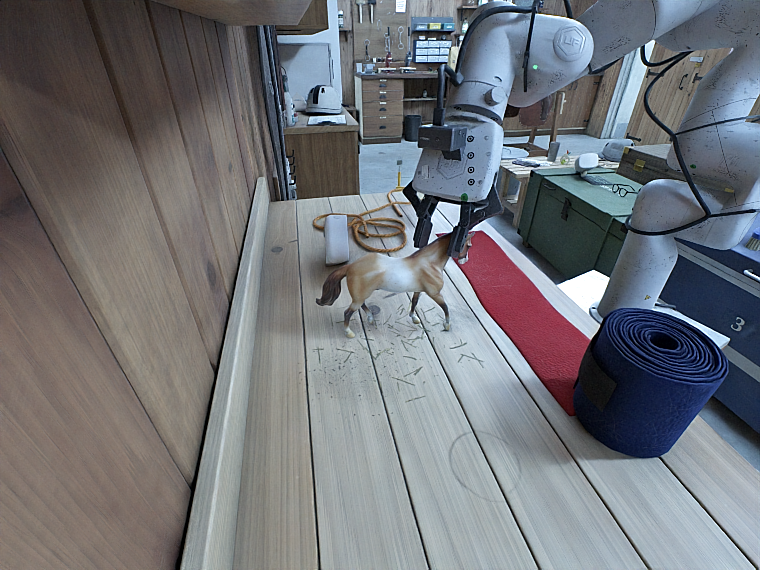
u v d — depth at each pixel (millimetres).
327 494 356
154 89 321
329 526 332
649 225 663
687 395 324
